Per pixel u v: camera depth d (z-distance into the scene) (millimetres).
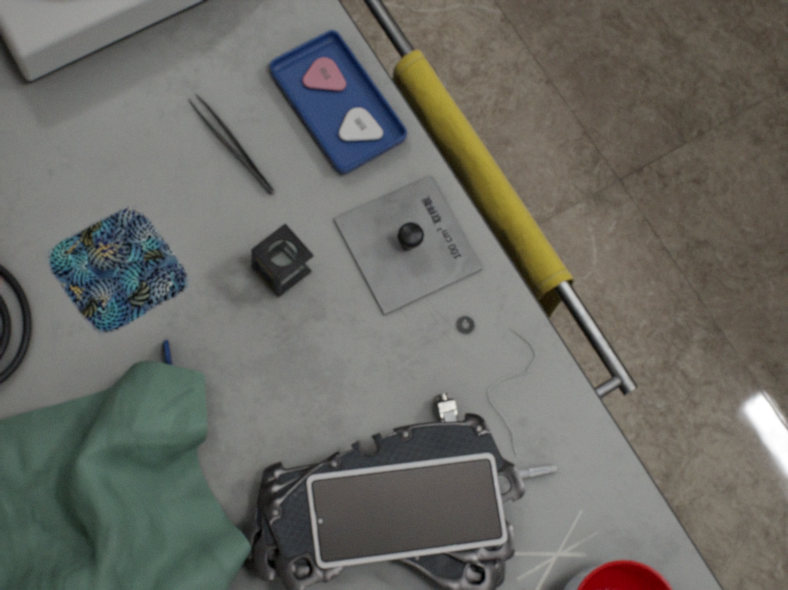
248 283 1005
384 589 942
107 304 985
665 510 987
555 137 1977
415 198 1043
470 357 1008
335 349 997
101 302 985
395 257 1024
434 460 926
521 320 1023
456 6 2031
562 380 1011
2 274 976
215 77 1060
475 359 1008
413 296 1016
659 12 2076
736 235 1961
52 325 975
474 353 1010
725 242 1954
